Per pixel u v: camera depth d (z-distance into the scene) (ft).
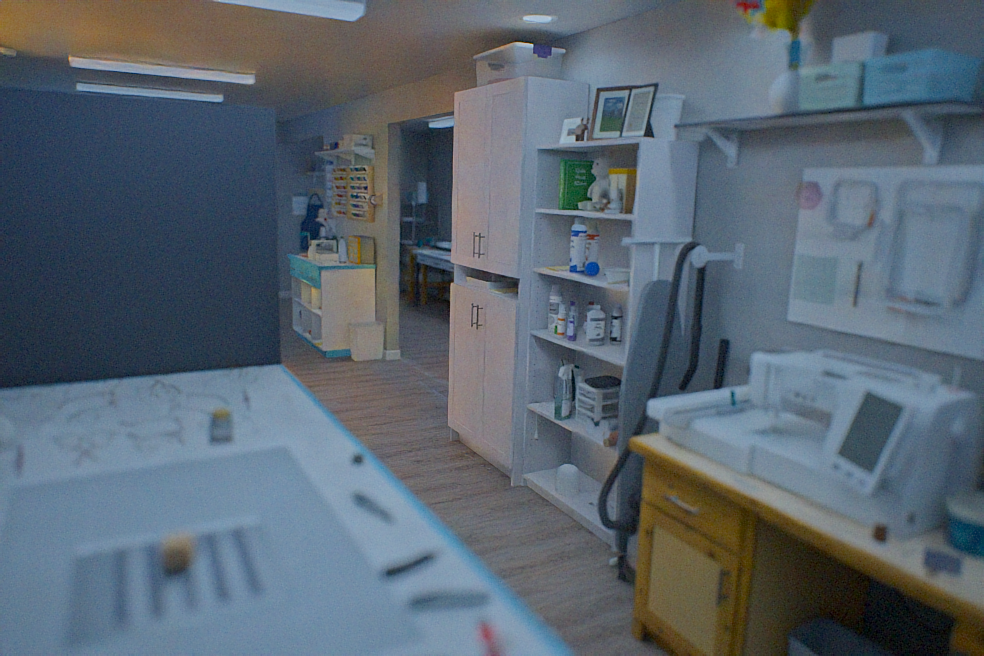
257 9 11.092
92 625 3.563
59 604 3.738
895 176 7.327
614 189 10.140
